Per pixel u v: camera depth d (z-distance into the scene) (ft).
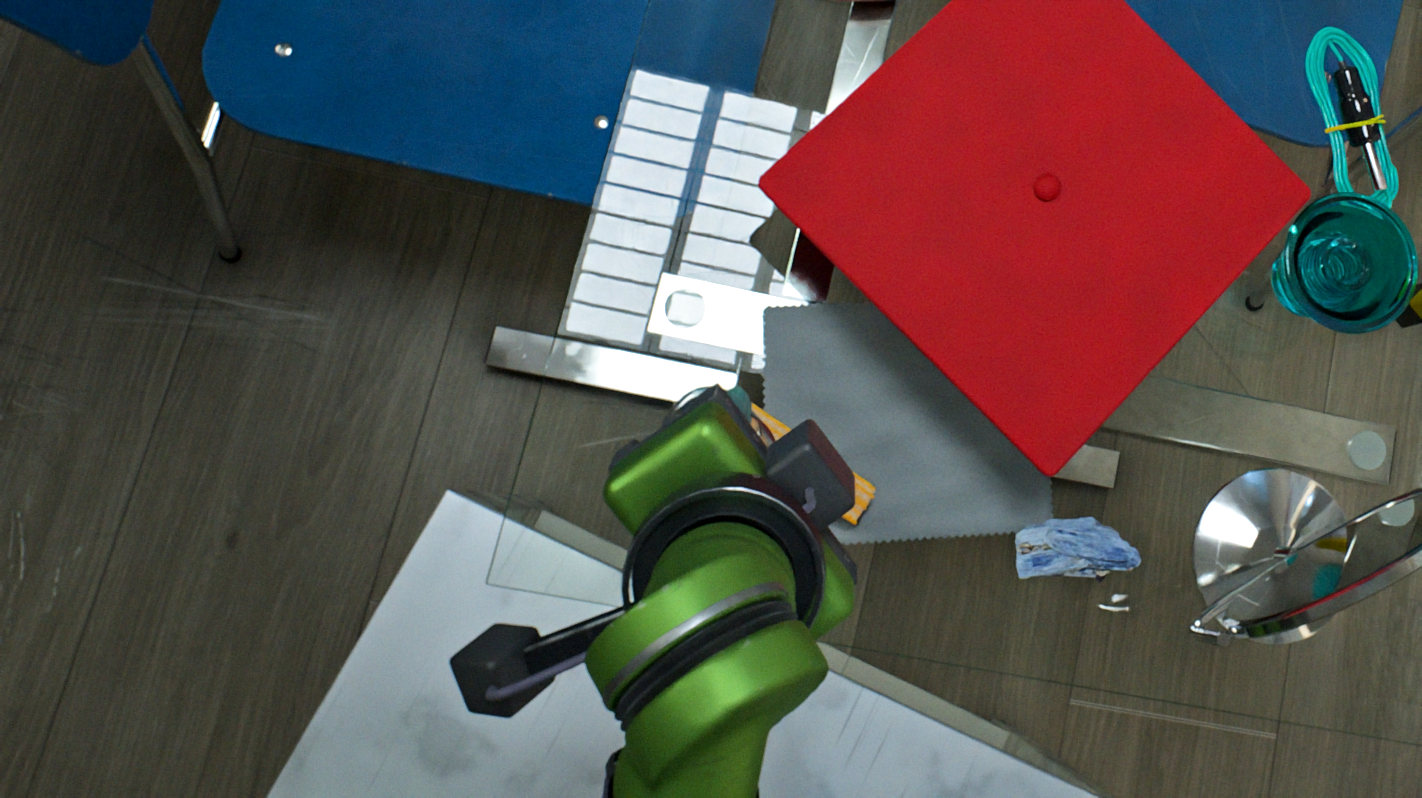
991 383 3.111
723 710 1.572
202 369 5.265
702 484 1.906
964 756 3.886
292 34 4.176
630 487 1.961
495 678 1.878
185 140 4.031
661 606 1.611
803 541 1.926
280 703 5.104
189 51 5.474
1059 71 3.291
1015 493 3.419
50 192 5.274
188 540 5.144
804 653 1.647
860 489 3.263
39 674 4.965
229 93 4.088
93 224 5.283
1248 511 3.499
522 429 5.460
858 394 3.387
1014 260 3.178
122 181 5.333
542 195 4.221
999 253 3.173
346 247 5.455
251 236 5.391
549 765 3.665
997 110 3.239
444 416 5.410
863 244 3.111
